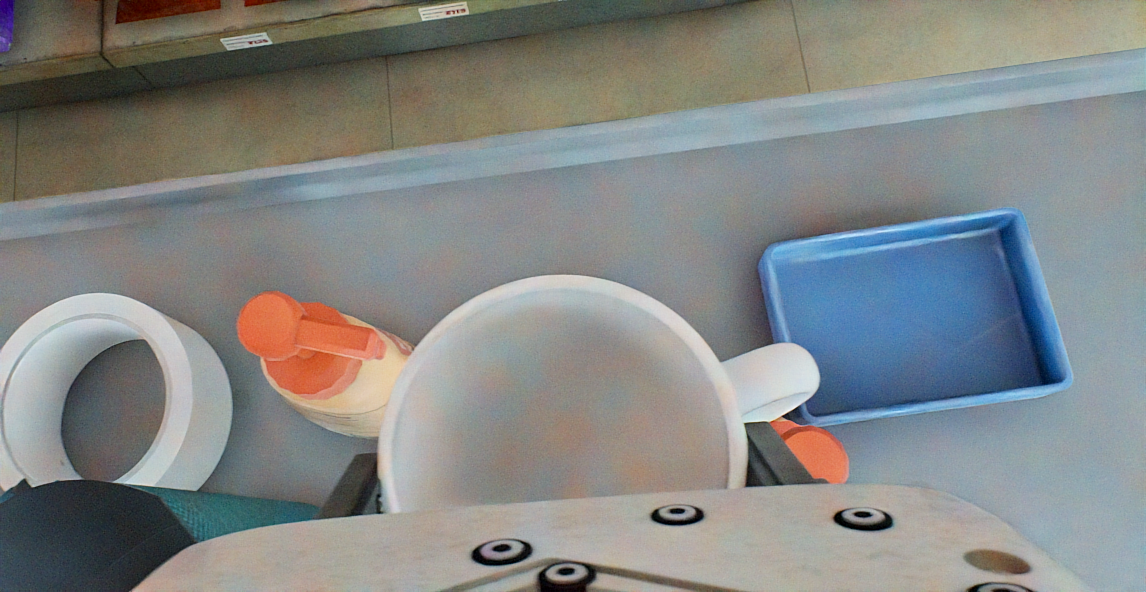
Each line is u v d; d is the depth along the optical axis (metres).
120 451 0.477
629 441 0.217
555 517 0.111
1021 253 0.424
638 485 0.214
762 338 0.447
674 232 0.467
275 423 0.470
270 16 1.333
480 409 0.211
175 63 1.458
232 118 1.503
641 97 1.416
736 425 0.164
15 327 0.503
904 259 0.445
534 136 0.466
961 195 0.452
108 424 0.482
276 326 0.315
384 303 0.478
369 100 1.478
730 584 0.089
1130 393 0.419
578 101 1.428
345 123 1.473
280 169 0.481
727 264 0.459
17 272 0.512
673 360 0.188
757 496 0.111
